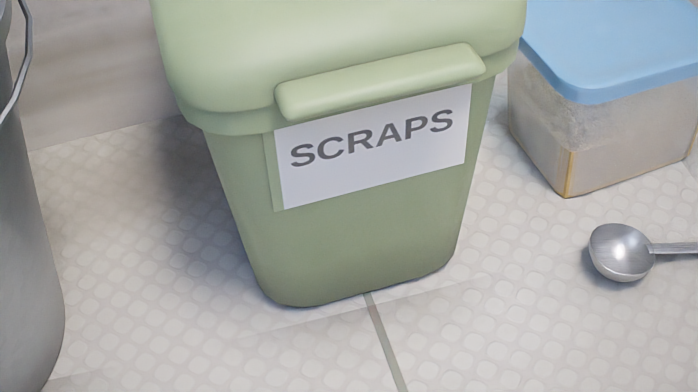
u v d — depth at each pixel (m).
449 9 0.369
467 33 0.370
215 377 0.482
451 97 0.406
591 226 0.545
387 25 0.363
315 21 0.363
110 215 0.579
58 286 0.503
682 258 0.520
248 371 0.484
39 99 0.604
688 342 0.474
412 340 0.493
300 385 0.475
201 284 0.531
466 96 0.408
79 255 0.554
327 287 0.495
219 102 0.360
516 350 0.482
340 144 0.407
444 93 0.402
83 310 0.521
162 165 0.611
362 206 0.449
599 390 0.458
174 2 0.387
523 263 0.527
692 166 0.578
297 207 0.433
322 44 0.358
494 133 0.614
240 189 0.422
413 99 0.399
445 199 0.467
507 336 0.490
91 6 0.564
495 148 0.602
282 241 0.452
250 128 0.374
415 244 0.490
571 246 0.534
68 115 0.621
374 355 0.487
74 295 0.530
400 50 0.366
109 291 0.531
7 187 0.393
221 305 0.519
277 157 0.401
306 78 0.357
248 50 0.355
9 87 0.394
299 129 0.391
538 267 0.524
